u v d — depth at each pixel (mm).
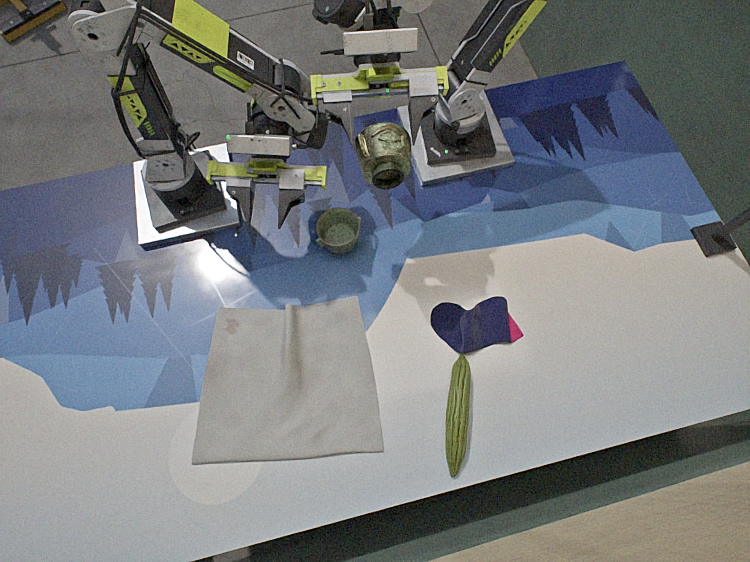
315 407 806
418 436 787
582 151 997
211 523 743
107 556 729
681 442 1123
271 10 2322
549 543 552
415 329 857
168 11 585
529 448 776
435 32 2246
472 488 1495
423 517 1131
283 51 2218
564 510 719
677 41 1360
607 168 979
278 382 819
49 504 758
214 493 760
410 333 854
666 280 883
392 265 905
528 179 973
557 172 978
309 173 759
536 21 2037
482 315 860
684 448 1008
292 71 710
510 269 898
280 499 754
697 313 858
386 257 912
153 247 930
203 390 821
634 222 931
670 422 788
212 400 814
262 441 784
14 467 780
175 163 817
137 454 784
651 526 499
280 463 775
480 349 840
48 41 2271
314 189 973
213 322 869
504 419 794
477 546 647
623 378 816
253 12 2320
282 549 1336
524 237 923
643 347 836
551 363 829
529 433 785
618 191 958
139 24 574
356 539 1087
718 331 845
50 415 811
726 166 1306
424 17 2285
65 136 2053
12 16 2340
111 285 901
